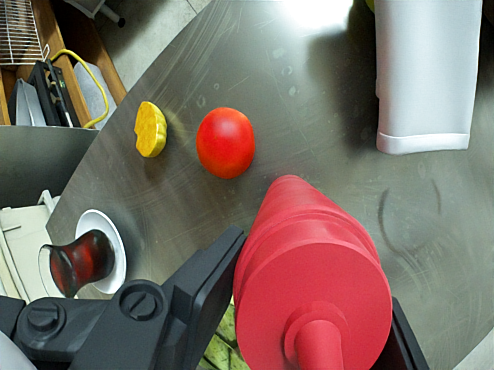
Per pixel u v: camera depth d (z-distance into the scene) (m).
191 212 0.235
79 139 0.648
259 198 0.222
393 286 0.209
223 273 0.055
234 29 0.209
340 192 0.209
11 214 0.402
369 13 0.185
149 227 0.246
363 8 0.186
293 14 0.198
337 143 0.205
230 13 0.208
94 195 0.256
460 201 0.187
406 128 0.138
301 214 0.062
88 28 1.128
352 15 0.189
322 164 0.210
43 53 0.776
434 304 0.202
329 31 0.195
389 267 0.208
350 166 0.205
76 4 0.807
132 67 1.217
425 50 0.116
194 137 0.226
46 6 0.754
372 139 0.199
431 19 0.108
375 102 0.195
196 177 0.230
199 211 0.233
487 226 0.182
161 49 1.178
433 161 0.190
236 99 0.216
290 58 0.204
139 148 0.208
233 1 0.206
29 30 0.730
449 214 0.191
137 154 0.239
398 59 0.121
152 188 0.240
